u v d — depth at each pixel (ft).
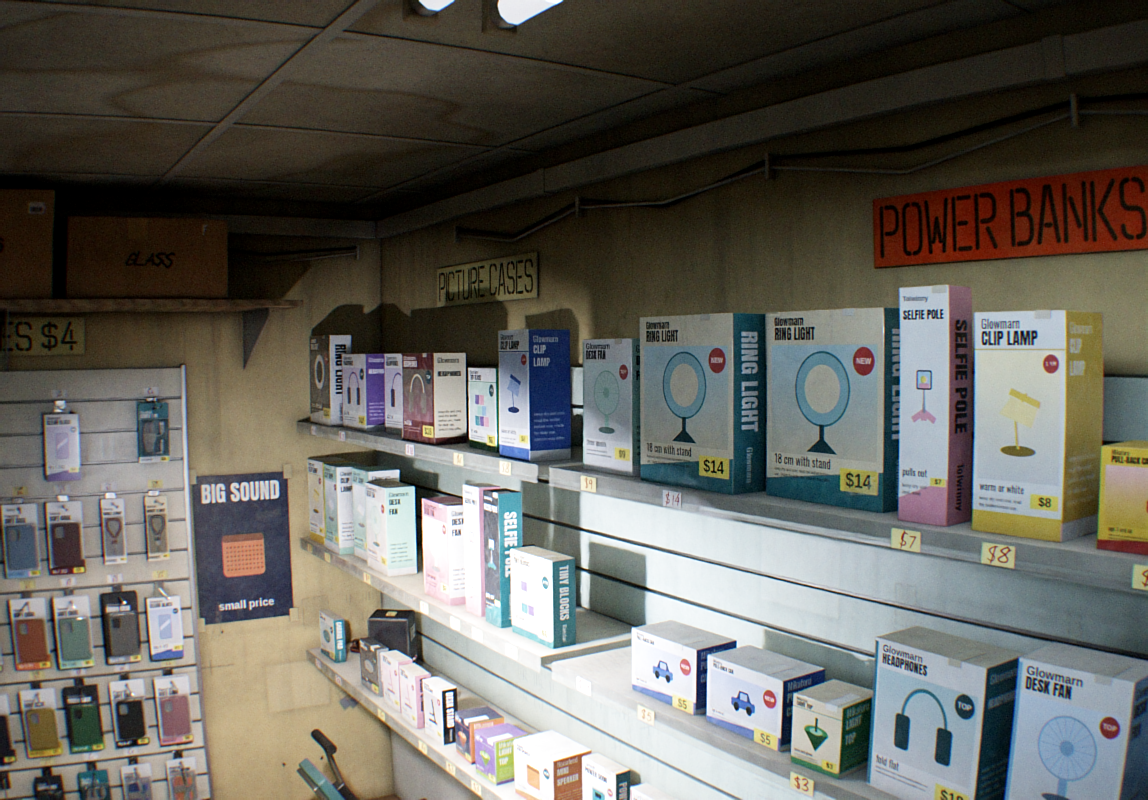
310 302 9.175
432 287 8.610
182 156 6.719
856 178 4.692
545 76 5.070
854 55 4.609
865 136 4.630
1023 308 3.950
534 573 5.818
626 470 4.998
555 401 5.760
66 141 5.935
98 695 7.903
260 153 6.787
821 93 4.724
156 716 8.298
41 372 7.729
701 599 5.633
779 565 5.109
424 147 6.827
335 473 8.353
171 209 8.396
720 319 4.330
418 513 8.818
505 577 6.131
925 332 3.444
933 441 3.427
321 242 9.217
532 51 4.620
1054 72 3.641
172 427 8.438
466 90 5.320
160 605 8.177
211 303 7.695
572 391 6.693
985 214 4.059
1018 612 3.909
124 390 8.150
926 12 3.888
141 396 8.238
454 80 5.107
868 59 4.583
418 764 9.139
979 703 3.223
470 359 8.044
